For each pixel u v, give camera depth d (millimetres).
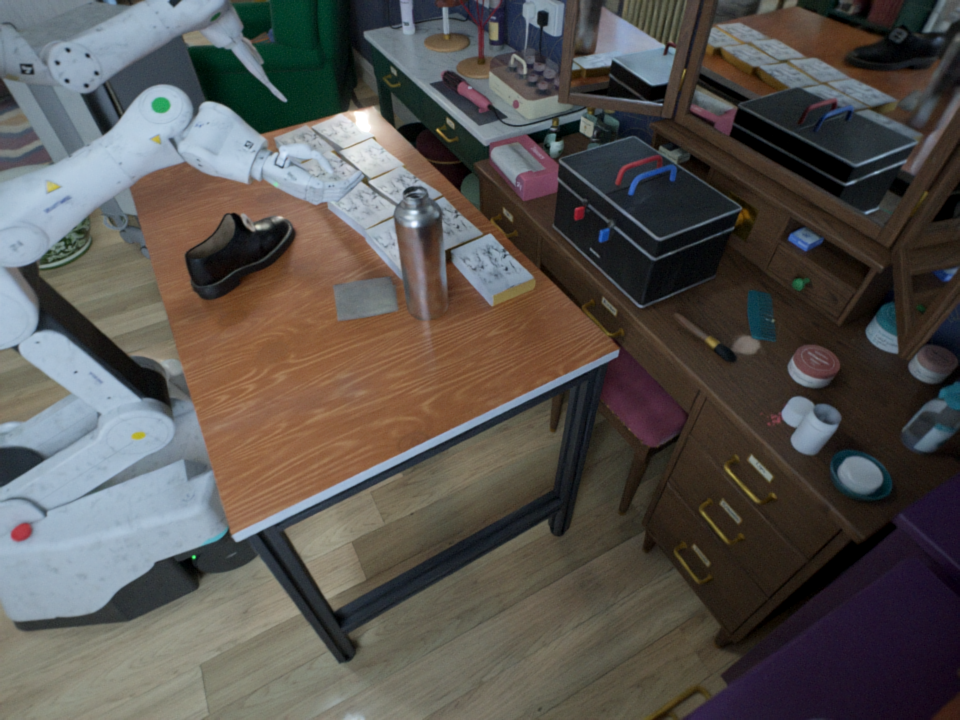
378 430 951
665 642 1455
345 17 2854
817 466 941
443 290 1090
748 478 1063
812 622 1021
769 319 1169
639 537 1644
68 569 1313
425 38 2143
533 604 1525
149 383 1350
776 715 614
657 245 1071
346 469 902
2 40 992
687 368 1091
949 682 631
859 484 886
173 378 1594
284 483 888
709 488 1186
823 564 970
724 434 1079
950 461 941
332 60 2673
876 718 610
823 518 931
